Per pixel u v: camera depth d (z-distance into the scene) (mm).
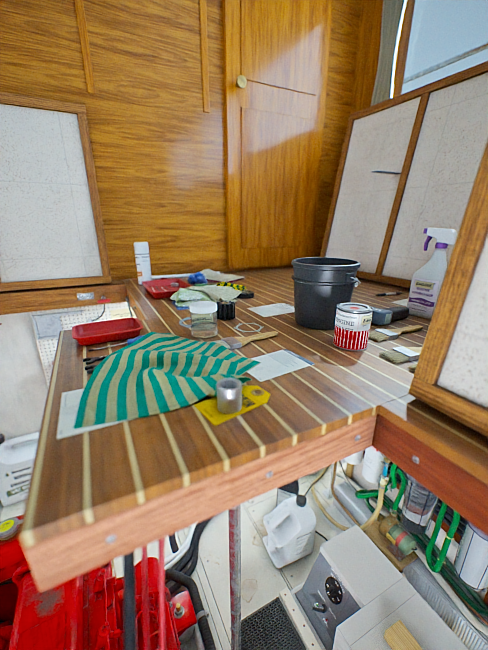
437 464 454
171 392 549
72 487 366
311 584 1119
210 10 1436
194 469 393
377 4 1664
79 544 346
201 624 1079
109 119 1391
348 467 1527
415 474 491
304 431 465
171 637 808
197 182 1647
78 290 1425
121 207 1521
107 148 1421
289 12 1554
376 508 1245
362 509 1375
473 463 407
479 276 452
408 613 921
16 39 1183
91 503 346
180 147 1558
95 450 425
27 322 1492
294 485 1450
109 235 1536
